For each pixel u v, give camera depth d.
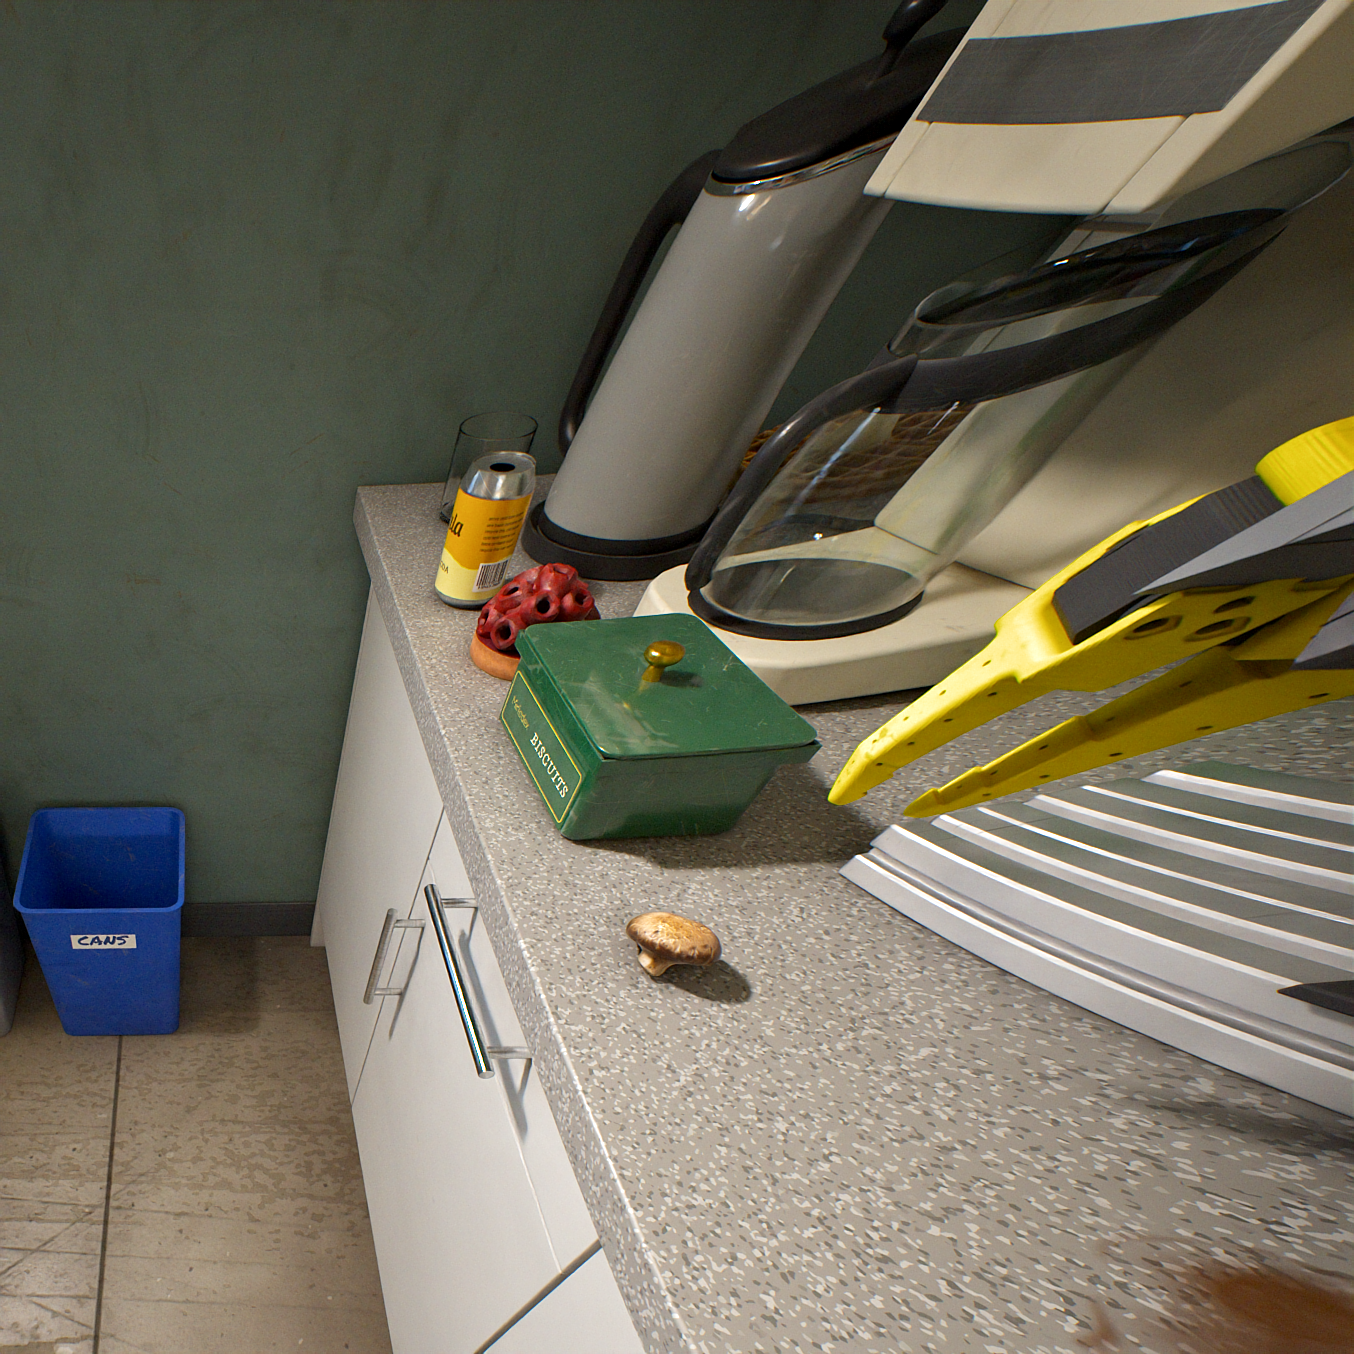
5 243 0.877
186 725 1.295
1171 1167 0.413
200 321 0.910
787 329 0.721
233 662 1.210
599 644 0.586
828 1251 0.376
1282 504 0.295
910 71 0.693
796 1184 0.395
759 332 0.718
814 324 0.736
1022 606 0.331
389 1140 1.012
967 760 0.607
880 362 0.596
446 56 0.826
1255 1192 0.409
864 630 0.645
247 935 1.711
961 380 0.570
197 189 0.853
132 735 1.309
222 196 0.856
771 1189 0.393
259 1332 1.183
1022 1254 0.383
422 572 0.849
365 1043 1.144
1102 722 0.339
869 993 0.472
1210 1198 0.406
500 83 0.837
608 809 0.535
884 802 0.582
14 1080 1.471
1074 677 0.310
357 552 1.089
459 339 0.931
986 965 0.485
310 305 0.904
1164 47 0.508
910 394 0.581
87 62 0.818
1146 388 0.637
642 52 0.845
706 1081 0.431
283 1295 1.217
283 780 1.386
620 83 0.850
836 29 0.865
